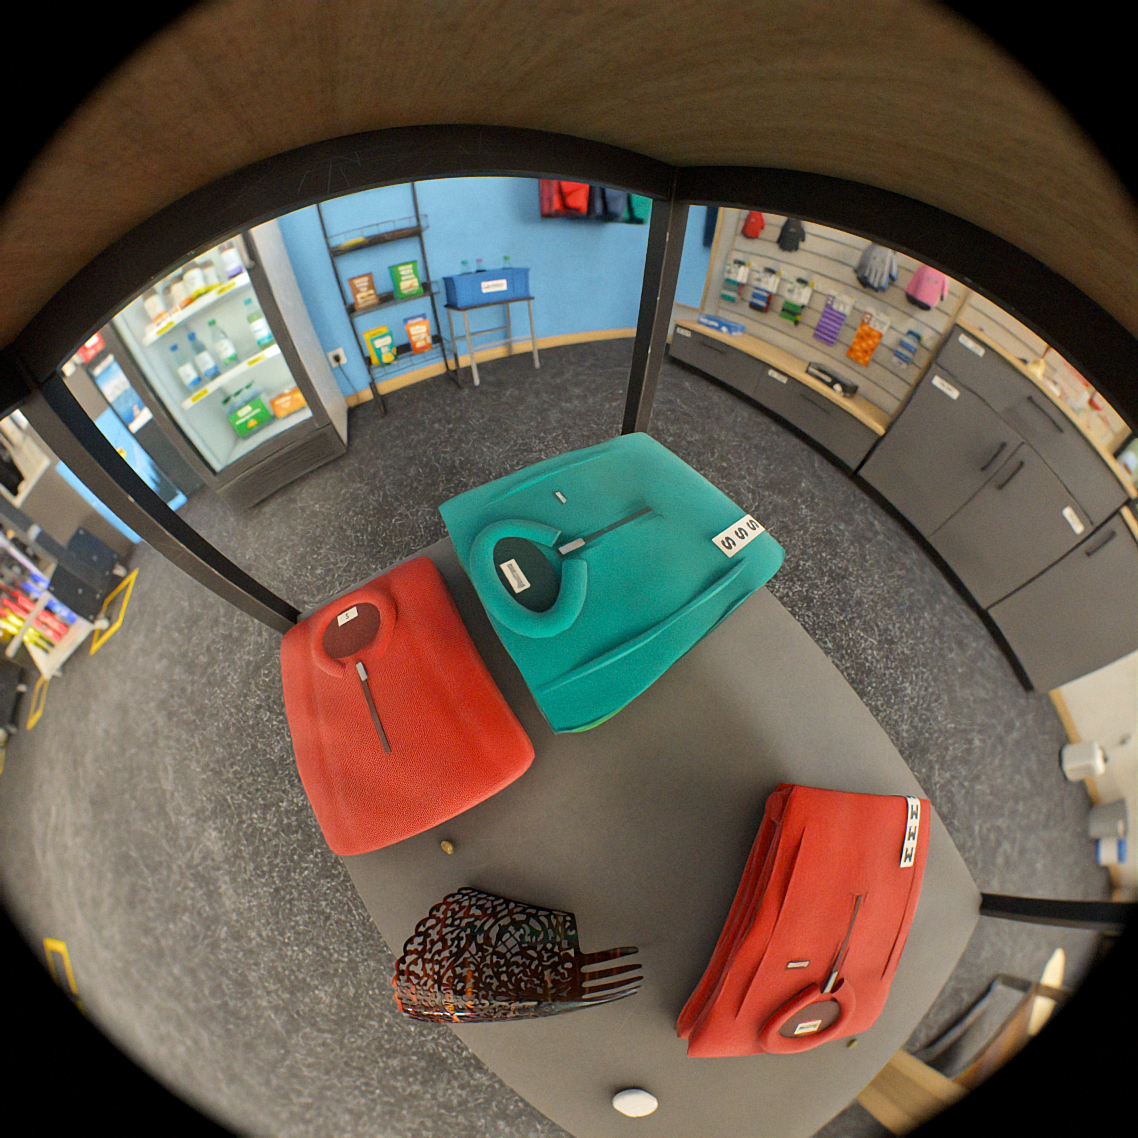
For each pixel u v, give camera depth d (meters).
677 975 0.120
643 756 0.277
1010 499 0.381
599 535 0.294
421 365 1.406
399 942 0.132
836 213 0.095
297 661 0.273
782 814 0.195
